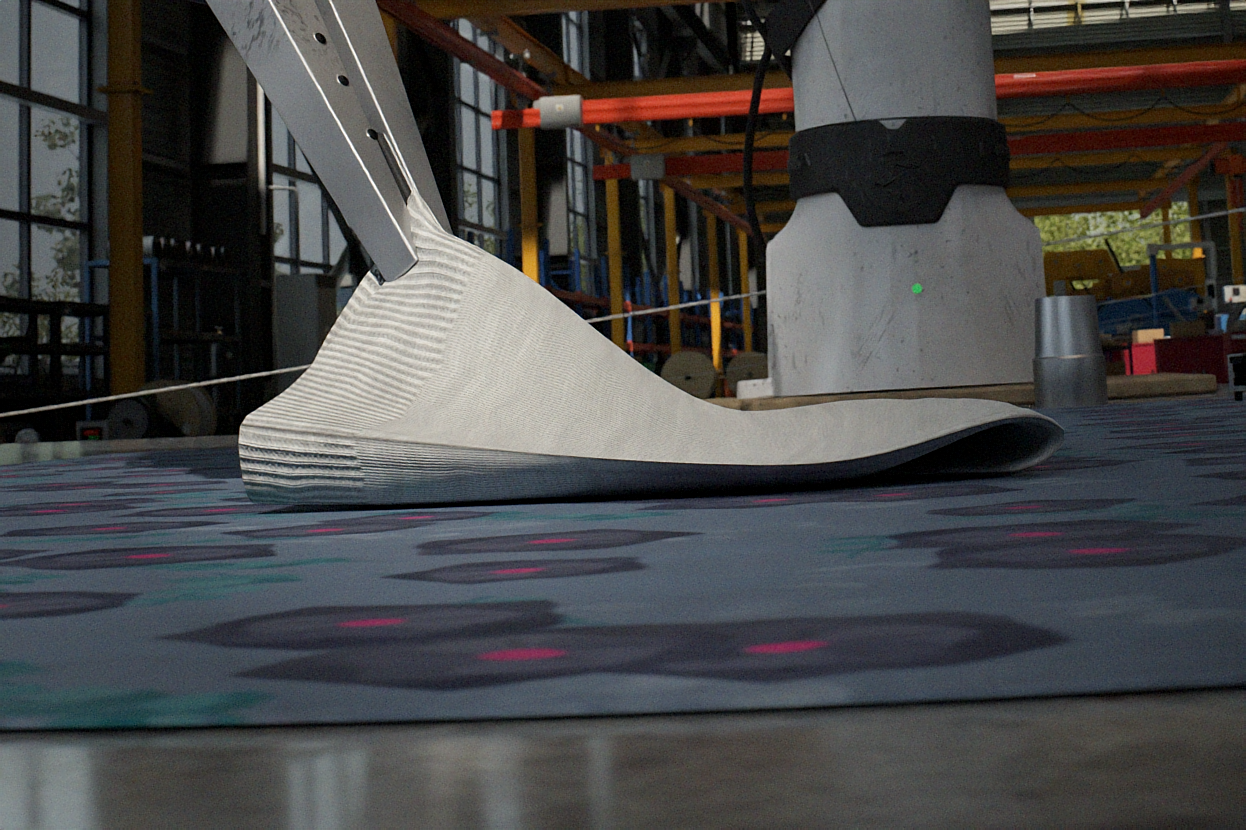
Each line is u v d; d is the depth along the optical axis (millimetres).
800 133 1192
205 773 113
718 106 21967
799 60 1202
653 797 101
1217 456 389
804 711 125
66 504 429
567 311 410
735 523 283
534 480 351
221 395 19829
